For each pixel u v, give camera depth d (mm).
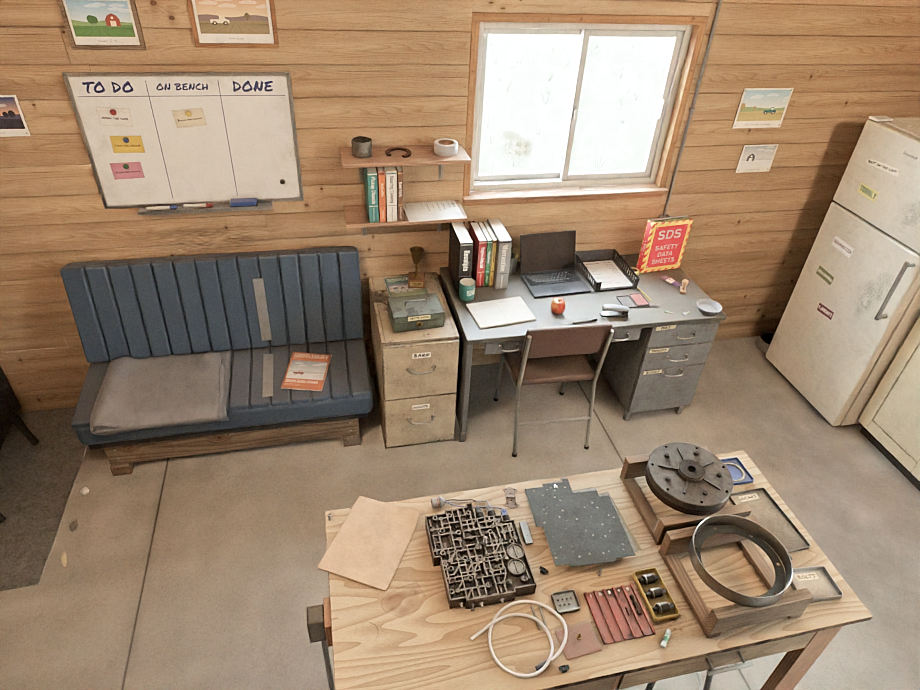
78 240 2978
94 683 2365
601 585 1807
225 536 2908
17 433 3343
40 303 3124
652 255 3525
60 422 3423
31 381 3372
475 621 1700
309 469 3256
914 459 3299
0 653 2435
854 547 3043
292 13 2614
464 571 1785
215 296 3144
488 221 3355
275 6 2586
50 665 2409
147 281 3035
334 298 3293
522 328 3077
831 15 3145
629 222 3621
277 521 2989
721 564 1885
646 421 3681
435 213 3143
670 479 1938
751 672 2529
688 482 1935
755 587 1828
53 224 2912
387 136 3011
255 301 3203
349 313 3351
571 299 3313
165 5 2500
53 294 3110
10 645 2461
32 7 2408
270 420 3130
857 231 3370
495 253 3256
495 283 3333
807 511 3206
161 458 3181
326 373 3241
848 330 3490
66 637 2498
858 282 3394
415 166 3132
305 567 2801
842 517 3187
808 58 3257
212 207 2976
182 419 2942
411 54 2814
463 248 3152
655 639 1686
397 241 3360
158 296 3091
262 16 2588
